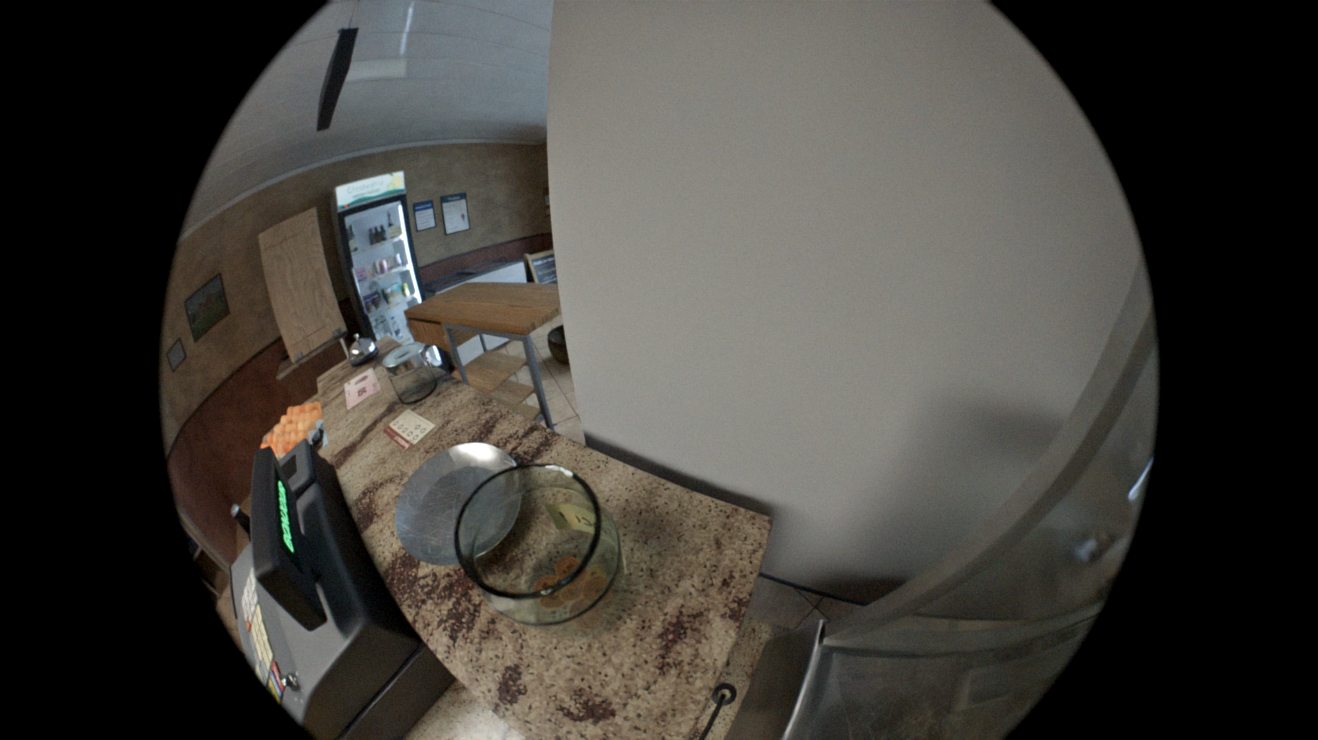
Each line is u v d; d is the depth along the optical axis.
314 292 0.914
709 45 0.129
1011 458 0.141
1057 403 0.092
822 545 0.333
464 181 2.274
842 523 0.297
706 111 0.166
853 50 0.084
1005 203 0.080
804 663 0.136
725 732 0.156
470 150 2.146
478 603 0.148
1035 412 0.114
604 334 0.341
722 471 0.357
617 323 0.323
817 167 0.154
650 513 0.232
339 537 0.161
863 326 0.194
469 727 0.118
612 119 0.201
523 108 1.653
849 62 0.093
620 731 0.085
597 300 0.321
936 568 0.076
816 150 0.148
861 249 0.168
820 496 0.296
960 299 0.138
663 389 0.337
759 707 0.142
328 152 0.769
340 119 0.534
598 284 0.308
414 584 0.144
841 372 0.222
